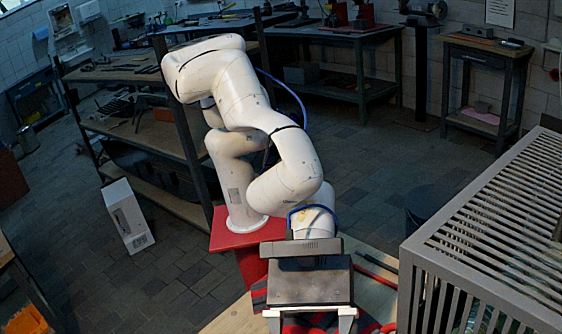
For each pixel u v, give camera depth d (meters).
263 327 0.801
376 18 2.787
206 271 2.185
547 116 0.966
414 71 2.993
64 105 4.671
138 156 2.850
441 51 2.687
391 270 0.854
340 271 0.674
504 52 2.032
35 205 3.038
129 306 2.086
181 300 2.071
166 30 3.618
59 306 2.158
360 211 2.383
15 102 4.000
